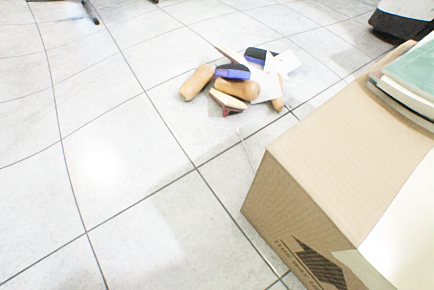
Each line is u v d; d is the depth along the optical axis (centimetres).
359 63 73.4
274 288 34.6
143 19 88.8
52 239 37.8
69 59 73.0
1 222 39.7
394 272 13.9
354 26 92.5
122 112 56.7
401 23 75.8
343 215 16.5
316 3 106.6
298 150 20.0
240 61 61.4
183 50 72.1
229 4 97.1
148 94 60.3
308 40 79.5
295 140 20.6
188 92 55.0
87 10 95.2
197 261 37.6
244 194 45.2
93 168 47.4
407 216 16.2
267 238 37.0
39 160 47.9
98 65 69.4
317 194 17.6
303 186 18.1
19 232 38.5
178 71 65.6
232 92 55.9
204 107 57.6
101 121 55.1
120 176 46.6
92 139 51.9
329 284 23.5
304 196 18.6
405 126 22.1
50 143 50.9
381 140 20.9
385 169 18.9
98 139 51.9
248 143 51.9
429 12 70.2
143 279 35.0
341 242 16.6
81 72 67.7
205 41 75.4
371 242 15.0
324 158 19.5
